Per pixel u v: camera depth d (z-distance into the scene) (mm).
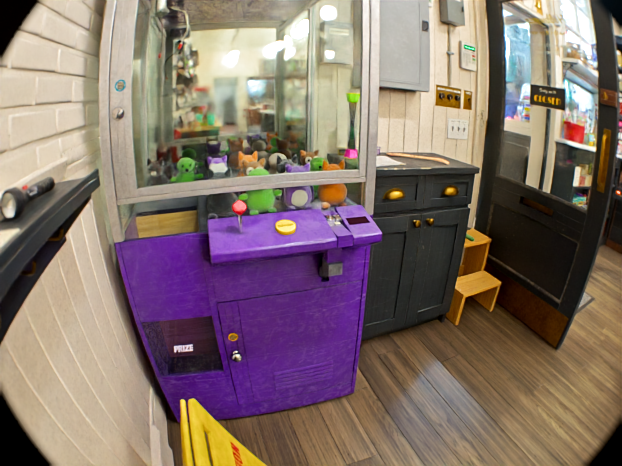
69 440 321
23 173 361
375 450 998
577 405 972
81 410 419
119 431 570
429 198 1375
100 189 812
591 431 790
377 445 1021
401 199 1338
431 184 1354
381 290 1472
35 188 347
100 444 433
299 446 1022
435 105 1636
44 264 404
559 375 1197
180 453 915
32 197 337
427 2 1293
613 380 1014
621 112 2221
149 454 705
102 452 424
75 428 363
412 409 1183
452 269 1582
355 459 963
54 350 396
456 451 942
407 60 1379
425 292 1580
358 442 1040
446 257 1546
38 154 416
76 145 619
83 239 650
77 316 543
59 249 476
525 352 1418
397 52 1350
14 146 322
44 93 406
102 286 749
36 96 376
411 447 996
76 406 405
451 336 1622
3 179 294
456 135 1739
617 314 1532
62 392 372
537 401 1084
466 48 1542
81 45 545
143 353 1036
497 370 1334
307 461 956
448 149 1760
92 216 731
